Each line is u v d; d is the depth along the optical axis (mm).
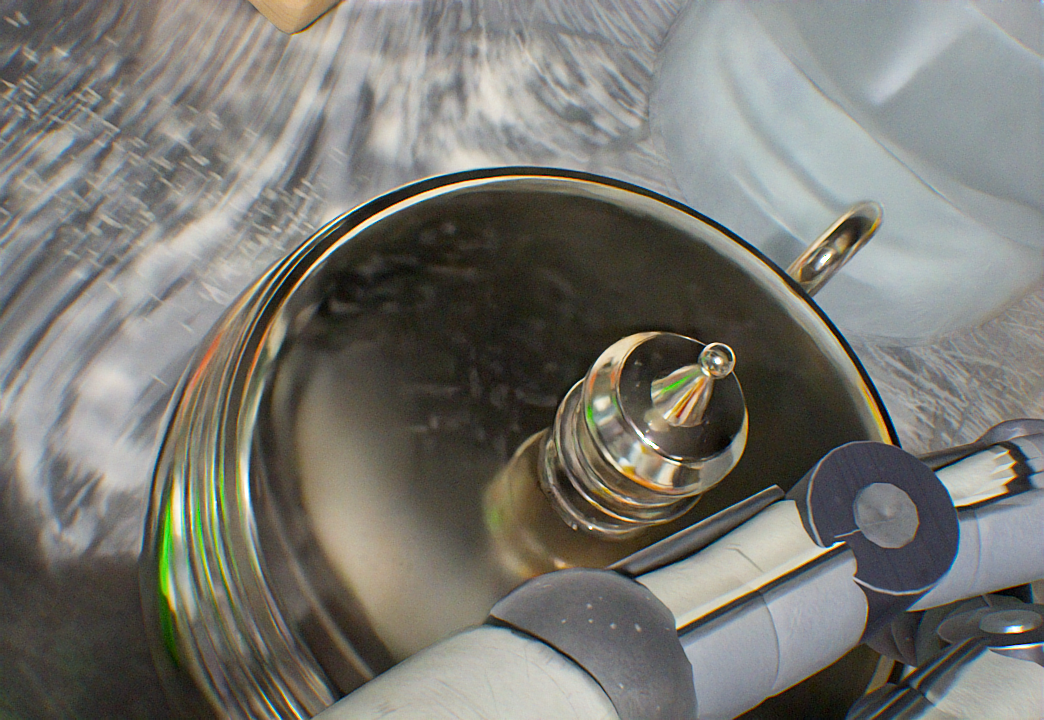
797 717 262
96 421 334
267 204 361
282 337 263
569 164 385
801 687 263
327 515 252
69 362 337
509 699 153
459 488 258
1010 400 395
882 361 389
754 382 279
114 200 352
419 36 386
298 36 377
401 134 376
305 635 248
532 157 383
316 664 247
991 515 181
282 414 257
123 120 358
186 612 260
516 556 257
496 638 159
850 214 305
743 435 248
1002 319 403
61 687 315
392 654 248
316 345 262
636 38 402
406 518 254
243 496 254
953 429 388
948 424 388
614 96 395
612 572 169
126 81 362
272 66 373
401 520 254
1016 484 184
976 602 200
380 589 250
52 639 317
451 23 390
